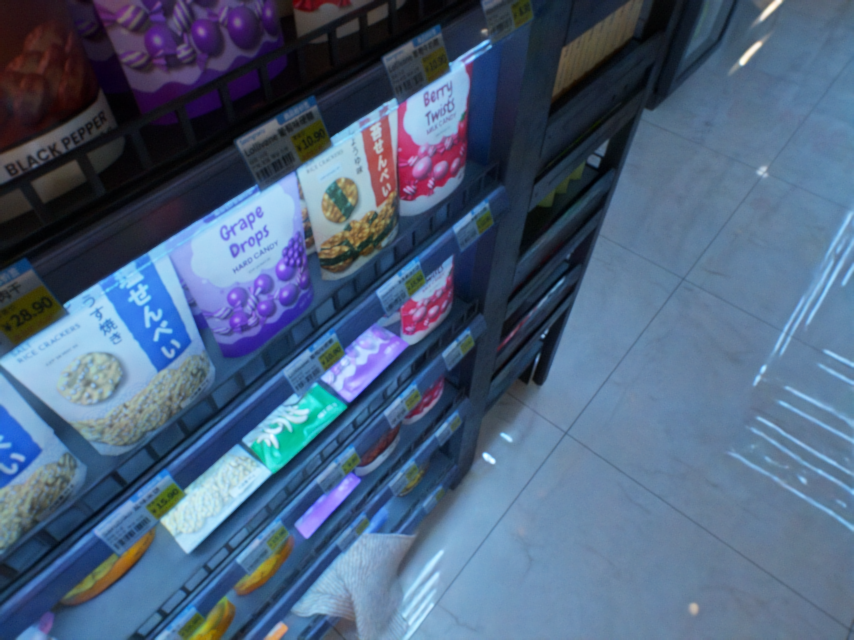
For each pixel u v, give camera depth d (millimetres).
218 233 484
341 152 551
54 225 323
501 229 828
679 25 2396
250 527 728
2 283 305
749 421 1751
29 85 300
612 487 1616
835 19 3350
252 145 385
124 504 487
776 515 1578
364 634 1276
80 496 456
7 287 307
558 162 876
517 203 831
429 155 661
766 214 2318
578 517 1563
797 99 2831
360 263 647
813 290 2078
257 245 520
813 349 1920
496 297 986
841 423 1754
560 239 1136
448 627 1394
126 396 477
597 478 1631
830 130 2679
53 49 304
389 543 1307
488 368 1194
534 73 653
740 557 1509
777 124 2699
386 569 1321
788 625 1414
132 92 407
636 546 1520
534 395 1789
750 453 1688
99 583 679
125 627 672
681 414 1760
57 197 340
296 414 799
